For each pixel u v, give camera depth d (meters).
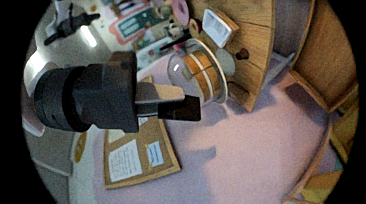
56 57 0.626
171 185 0.306
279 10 0.332
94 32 2.271
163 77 0.834
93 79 0.058
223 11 0.205
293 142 0.245
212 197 0.239
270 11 0.099
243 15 0.163
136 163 0.392
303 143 0.214
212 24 0.263
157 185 0.313
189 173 0.328
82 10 1.256
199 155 0.369
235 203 0.196
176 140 0.442
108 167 0.395
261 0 0.095
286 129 0.295
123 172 0.365
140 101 0.094
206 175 0.306
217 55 0.355
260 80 0.247
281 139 0.282
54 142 0.380
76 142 0.688
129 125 0.104
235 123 0.410
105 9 2.073
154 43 2.172
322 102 0.153
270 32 0.134
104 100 0.066
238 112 0.438
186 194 0.269
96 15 0.185
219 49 0.343
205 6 0.246
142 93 0.102
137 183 0.314
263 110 0.396
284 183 0.165
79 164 0.447
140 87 0.107
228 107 0.473
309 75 0.203
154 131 0.494
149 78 0.869
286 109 0.346
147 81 0.861
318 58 0.132
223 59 0.334
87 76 0.057
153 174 0.336
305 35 0.133
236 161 0.307
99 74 0.064
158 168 0.358
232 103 0.480
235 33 0.219
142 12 3.077
